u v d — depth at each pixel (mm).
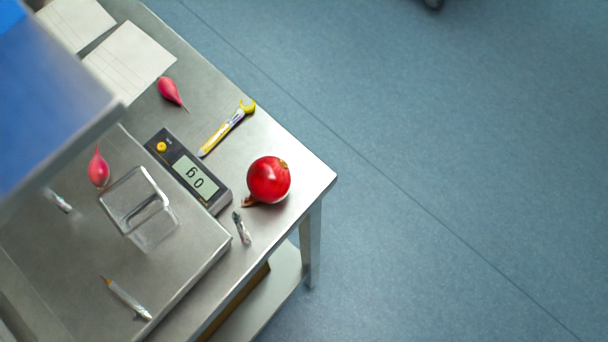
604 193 1803
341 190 1822
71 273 791
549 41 2066
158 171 857
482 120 1927
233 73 2029
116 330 756
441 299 1666
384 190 1820
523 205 1790
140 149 874
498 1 2151
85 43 1032
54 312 767
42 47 414
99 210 831
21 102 394
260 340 1624
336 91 1989
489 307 1654
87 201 838
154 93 984
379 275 1699
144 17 1058
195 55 1018
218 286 835
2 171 371
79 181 852
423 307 1657
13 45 416
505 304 1657
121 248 805
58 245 809
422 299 1667
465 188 1819
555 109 1941
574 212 1777
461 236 1749
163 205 727
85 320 762
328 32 2102
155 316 763
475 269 1703
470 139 1896
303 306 1663
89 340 751
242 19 2135
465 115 1937
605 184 1816
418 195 1811
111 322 760
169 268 791
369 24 2115
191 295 830
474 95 1971
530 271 1698
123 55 1019
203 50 2075
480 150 1877
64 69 405
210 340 1411
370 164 1862
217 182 864
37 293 779
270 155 928
